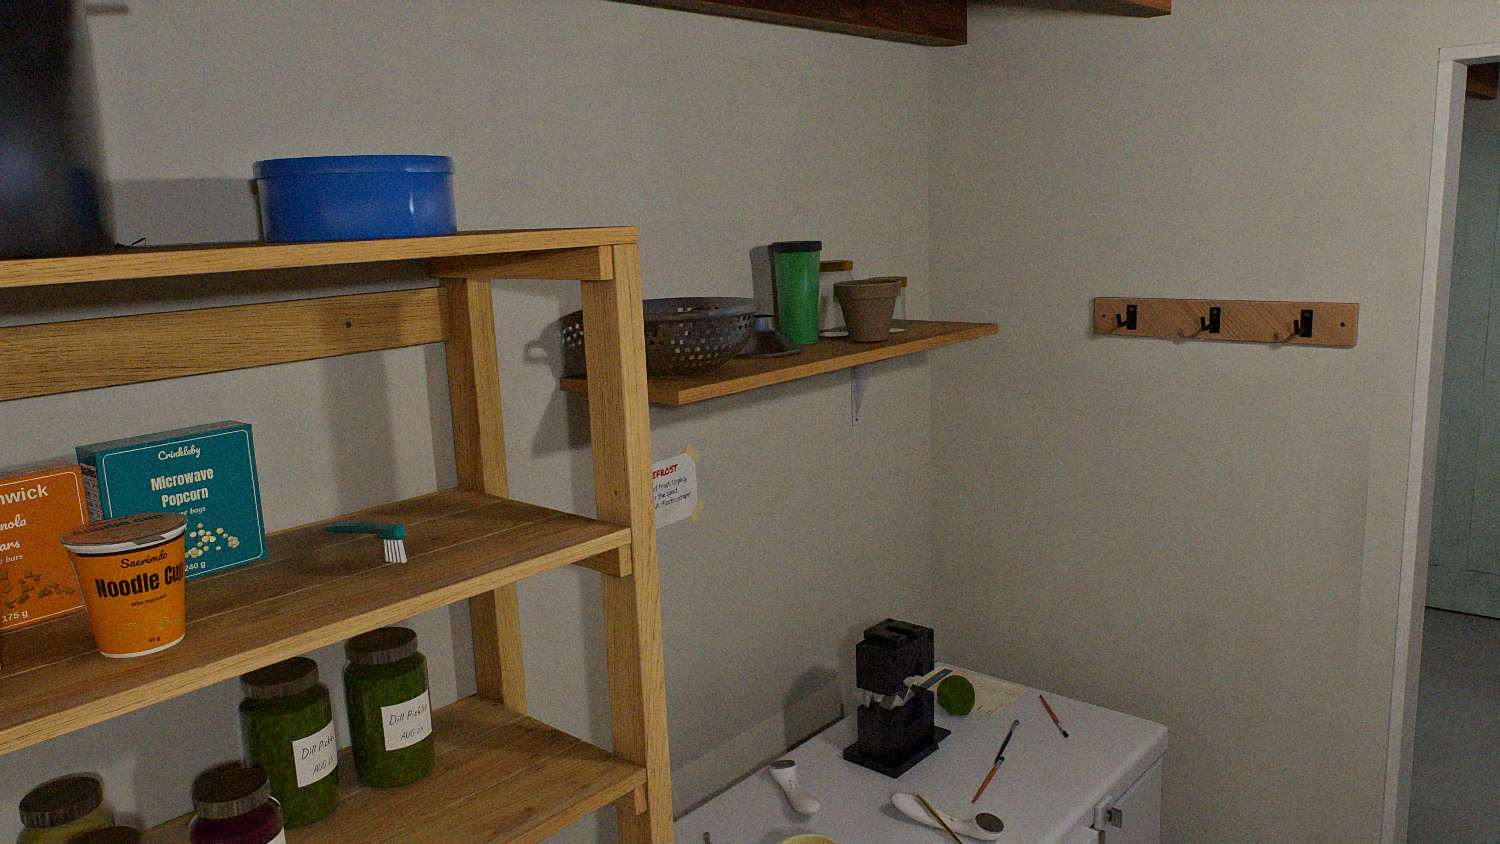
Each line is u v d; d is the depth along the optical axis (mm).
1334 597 1906
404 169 1065
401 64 1385
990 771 1884
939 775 1878
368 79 1354
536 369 1588
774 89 1915
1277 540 1954
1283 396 1906
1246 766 2060
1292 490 1923
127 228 1168
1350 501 1863
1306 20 1786
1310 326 1842
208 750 1285
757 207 1911
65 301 1131
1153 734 1991
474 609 1519
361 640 1304
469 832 1198
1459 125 1748
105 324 1134
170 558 945
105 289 1157
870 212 2160
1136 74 1980
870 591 2286
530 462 1596
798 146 1977
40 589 1031
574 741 1394
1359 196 1778
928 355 2366
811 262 1849
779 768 1859
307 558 1197
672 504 1817
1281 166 1847
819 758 1952
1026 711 2097
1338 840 1971
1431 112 1694
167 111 1186
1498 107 4405
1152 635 2140
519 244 1111
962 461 2361
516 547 1205
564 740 1398
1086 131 2059
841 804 1800
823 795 1830
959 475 2372
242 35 1237
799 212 1997
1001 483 2307
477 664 1538
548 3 1543
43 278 801
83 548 906
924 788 1838
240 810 1029
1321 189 1813
